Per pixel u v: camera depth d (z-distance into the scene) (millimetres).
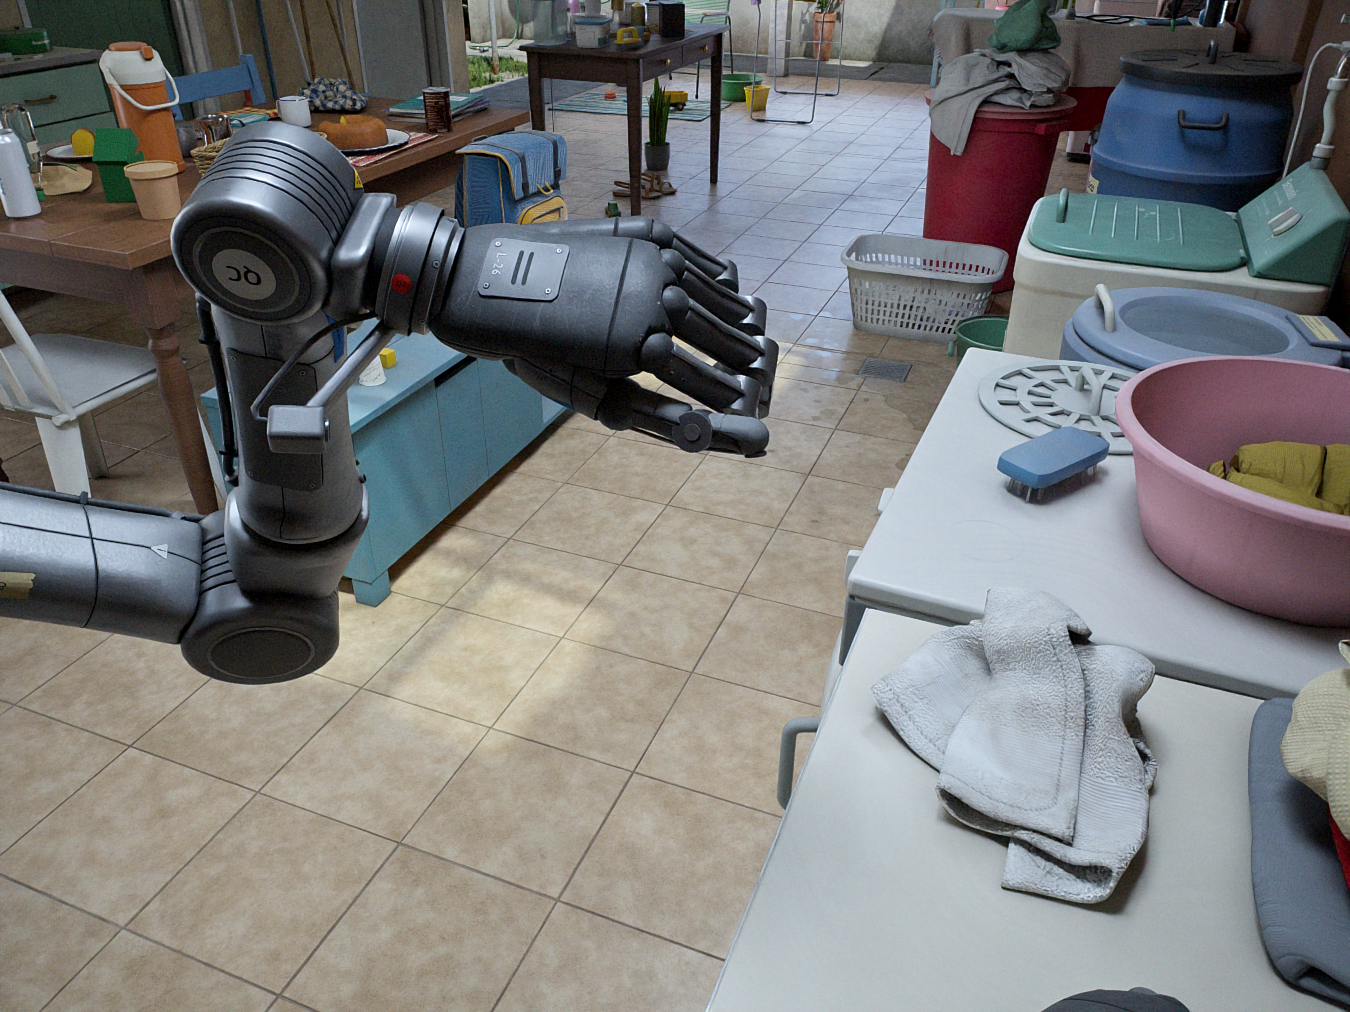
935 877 606
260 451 591
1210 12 4221
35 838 1725
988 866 613
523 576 2389
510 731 1951
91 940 1559
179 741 1921
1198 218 2040
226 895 1631
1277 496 856
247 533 650
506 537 2532
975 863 614
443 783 1837
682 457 2892
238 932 1573
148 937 1566
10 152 2092
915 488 1068
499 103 7551
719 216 5008
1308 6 2805
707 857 1701
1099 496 1056
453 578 2379
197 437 2272
